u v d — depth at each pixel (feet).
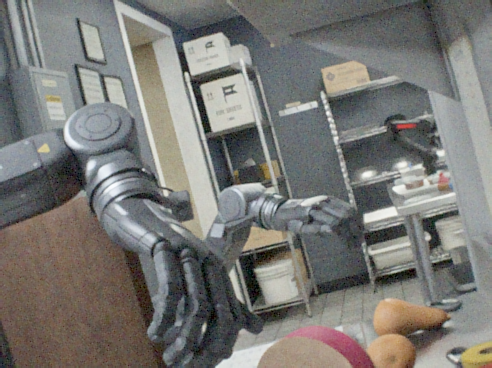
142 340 2.405
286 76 20.047
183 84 17.863
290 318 18.387
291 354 2.600
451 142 4.774
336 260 20.224
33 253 2.623
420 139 19.663
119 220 1.980
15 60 8.963
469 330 3.539
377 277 20.093
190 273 1.834
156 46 17.819
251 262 20.560
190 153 17.892
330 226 3.694
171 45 17.765
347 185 18.519
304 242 20.311
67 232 2.504
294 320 18.040
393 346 3.030
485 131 3.171
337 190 20.081
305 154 20.132
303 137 20.105
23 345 2.762
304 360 2.576
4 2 8.814
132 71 13.878
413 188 12.035
